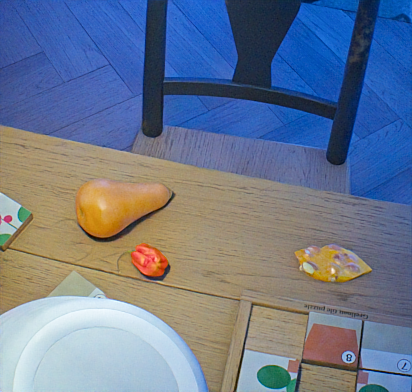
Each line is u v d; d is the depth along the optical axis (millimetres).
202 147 1425
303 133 2079
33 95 2060
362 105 2171
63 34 2229
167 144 1420
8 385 429
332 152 1419
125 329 476
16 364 437
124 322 478
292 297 909
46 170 990
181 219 966
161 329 486
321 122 2112
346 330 866
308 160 1433
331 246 952
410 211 1013
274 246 955
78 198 905
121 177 998
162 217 964
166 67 2185
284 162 1423
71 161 1005
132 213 920
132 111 2063
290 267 937
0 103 2027
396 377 830
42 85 2088
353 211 1003
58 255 908
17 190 962
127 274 903
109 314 477
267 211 989
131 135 2009
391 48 2341
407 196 1975
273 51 1342
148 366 469
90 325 469
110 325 474
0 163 987
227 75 2191
